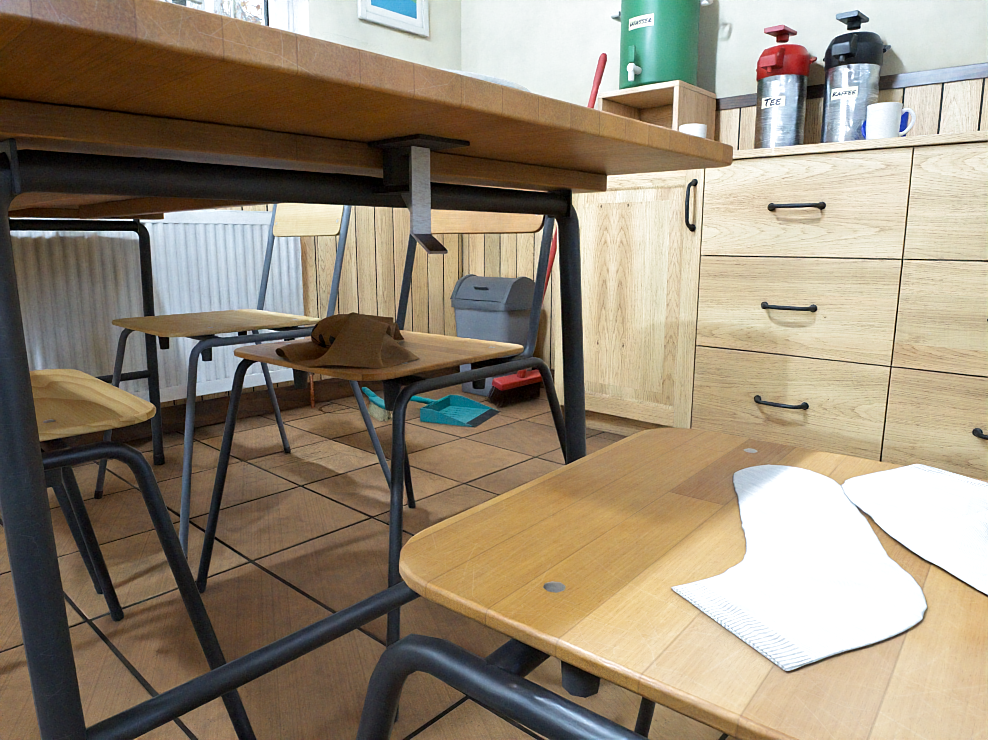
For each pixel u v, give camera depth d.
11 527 0.434
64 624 0.459
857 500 0.454
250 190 0.539
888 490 0.475
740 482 0.493
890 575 0.353
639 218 2.060
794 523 0.420
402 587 0.694
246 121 0.490
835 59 1.871
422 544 0.398
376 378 0.918
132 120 0.452
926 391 1.604
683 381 2.035
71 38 0.286
